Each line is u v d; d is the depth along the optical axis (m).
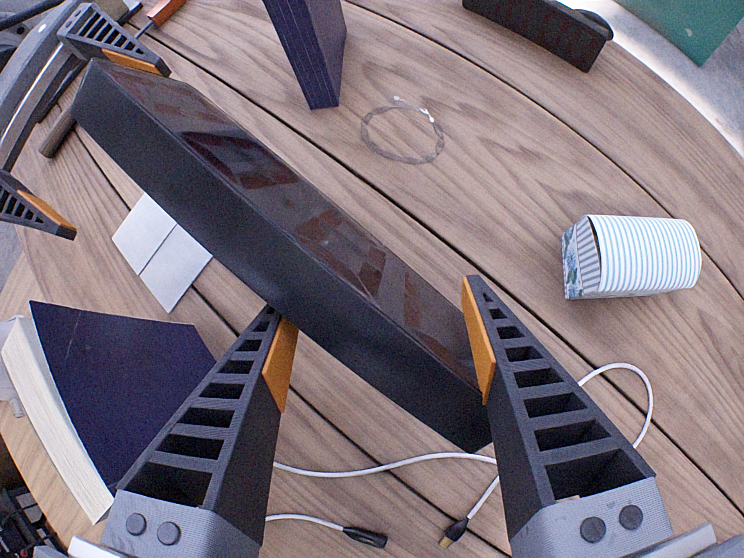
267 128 0.334
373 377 0.088
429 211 0.303
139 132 0.075
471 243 0.295
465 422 0.089
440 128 0.315
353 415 0.279
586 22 0.262
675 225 0.216
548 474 0.055
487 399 0.085
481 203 0.300
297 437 0.279
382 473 0.268
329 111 0.330
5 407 0.397
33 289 0.427
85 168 0.356
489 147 0.309
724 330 0.254
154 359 0.215
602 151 0.300
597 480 0.058
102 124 0.075
